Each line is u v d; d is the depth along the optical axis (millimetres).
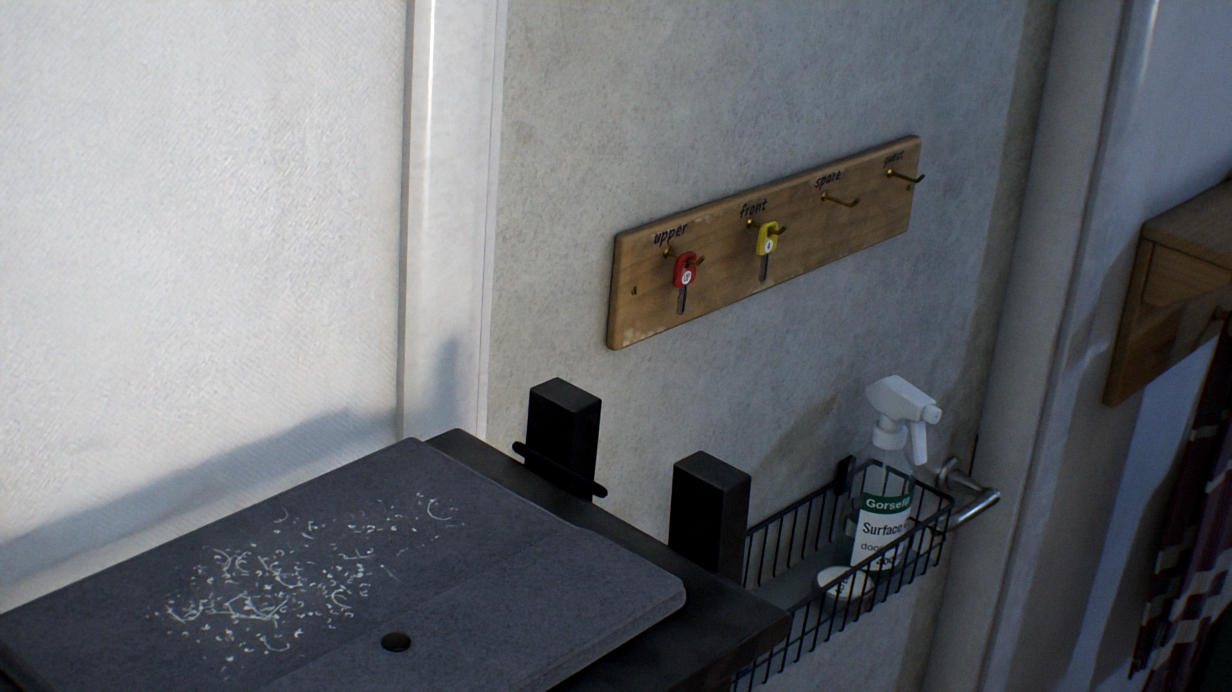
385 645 729
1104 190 1623
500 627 750
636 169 1167
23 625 724
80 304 778
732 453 1408
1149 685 1989
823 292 1424
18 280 746
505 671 721
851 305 1470
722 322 1322
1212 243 1728
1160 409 2053
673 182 1205
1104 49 1549
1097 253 1663
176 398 846
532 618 759
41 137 728
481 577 786
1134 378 1878
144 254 797
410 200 911
